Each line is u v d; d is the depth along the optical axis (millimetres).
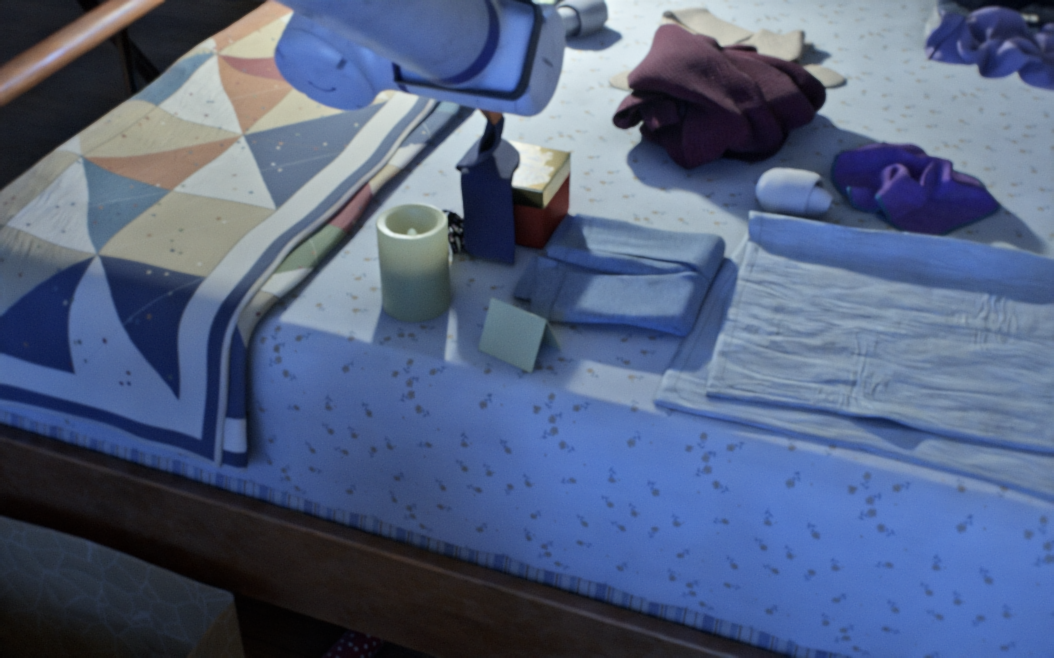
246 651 1909
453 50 1090
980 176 1752
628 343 1472
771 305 1518
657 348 1463
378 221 1472
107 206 1662
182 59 1943
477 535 1507
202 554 1686
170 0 3731
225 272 1547
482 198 1592
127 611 1700
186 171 1734
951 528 1275
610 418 1382
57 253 1587
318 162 1751
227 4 3707
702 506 1360
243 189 1698
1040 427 1349
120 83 3329
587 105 1914
